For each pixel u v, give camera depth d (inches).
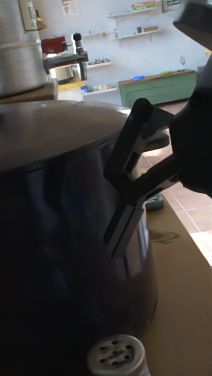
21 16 25.85
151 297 17.98
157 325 18.07
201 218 108.57
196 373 15.25
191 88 262.97
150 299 17.86
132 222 11.58
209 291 19.67
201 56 274.65
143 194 11.18
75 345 14.97
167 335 17.38
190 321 17.94
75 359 15.09
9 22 25.09
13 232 13.23
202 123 10.80
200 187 10.73
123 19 263.59
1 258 13.37
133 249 16.40
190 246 23.89
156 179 10.90
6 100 24.46
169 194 127.62
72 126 14.76
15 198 12.98
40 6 256.92
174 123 11.06
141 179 11.22
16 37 25.56
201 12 11.70
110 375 10.70
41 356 14.61
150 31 258.86
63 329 14.63
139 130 11.32
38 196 13.24
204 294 19.52
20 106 17.37
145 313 17.37
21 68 25.99
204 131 10.77
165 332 17.57
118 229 11.40
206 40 12.43
